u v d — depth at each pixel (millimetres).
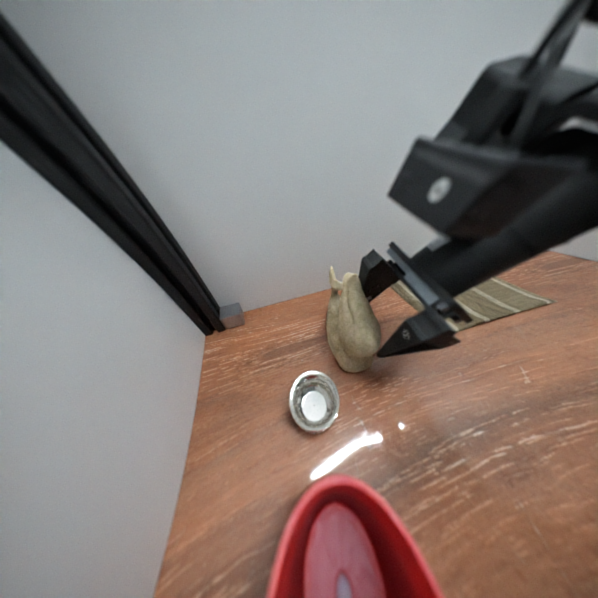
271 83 194
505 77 138
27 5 156
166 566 186
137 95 178
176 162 206
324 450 225
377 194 312
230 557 184
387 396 266
